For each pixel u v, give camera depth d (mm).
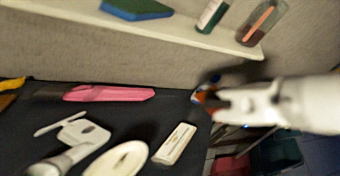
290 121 129
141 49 392
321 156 1285
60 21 301
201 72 511
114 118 351
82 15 197
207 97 221
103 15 217
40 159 252
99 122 332
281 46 549
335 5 499
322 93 122
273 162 1039
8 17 274
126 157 250
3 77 336
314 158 1233
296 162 1023
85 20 200
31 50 318
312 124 118
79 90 339
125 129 342
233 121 146
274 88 154
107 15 222
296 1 442
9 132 262
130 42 371
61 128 296
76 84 378
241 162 887
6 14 271
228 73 556
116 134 327
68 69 368
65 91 325
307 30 536
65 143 281
